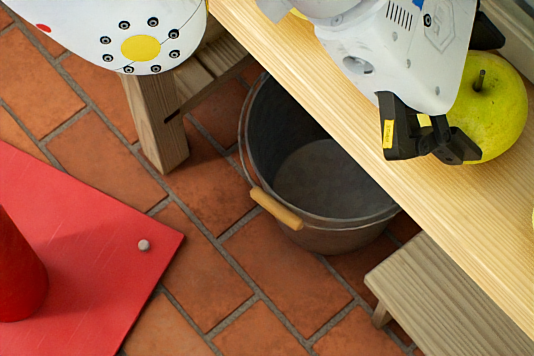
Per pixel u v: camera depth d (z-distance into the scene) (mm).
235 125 1742
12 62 1793
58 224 1661
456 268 1419
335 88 776
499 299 738
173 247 1644
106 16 493
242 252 1653
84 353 1578
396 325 1604
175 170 1709
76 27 498
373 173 780
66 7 486
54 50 1802
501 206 738
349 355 1586
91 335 1589
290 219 1388
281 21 799
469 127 688
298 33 795
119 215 1666
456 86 639
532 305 709
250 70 1782
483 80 696
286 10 591
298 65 784
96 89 1771
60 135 1737
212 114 1750
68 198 1678
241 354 1588
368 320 1608
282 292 1626
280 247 1655
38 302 1593
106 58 518
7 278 1439
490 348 1375
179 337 1600
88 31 501
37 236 1653
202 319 1610
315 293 1625
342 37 588
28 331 1592
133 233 1653
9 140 1734
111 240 1649
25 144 1731
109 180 1703
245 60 1587
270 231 1666
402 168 750
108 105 1759
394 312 1399
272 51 791
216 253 1652
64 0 482
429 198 741
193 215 1682
